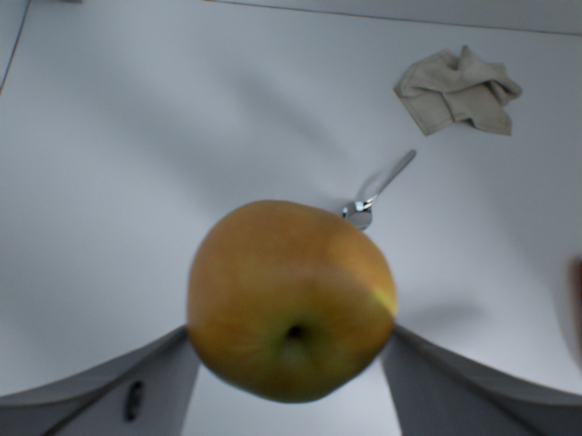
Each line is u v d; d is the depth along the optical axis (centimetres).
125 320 43.7
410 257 49.8
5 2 52.3
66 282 44.4
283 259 9.7
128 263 45.9
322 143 54.3
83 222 47.0
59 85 53.2
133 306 44.3
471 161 55.8
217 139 52.8
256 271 9.5
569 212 54.5
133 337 43.2
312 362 10.9
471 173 55.1
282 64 58.3
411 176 53.9
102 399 6.9
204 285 10.0
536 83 62.1
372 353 10.6
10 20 53.4
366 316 10.0
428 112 57.9
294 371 10.8
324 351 10.6
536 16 63.1
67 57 54.8
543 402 5.5
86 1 58.5
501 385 7.1
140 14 58.8
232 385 10.9
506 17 63.3
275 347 10.7
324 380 10.9
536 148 57.7
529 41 65.1
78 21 57.1
